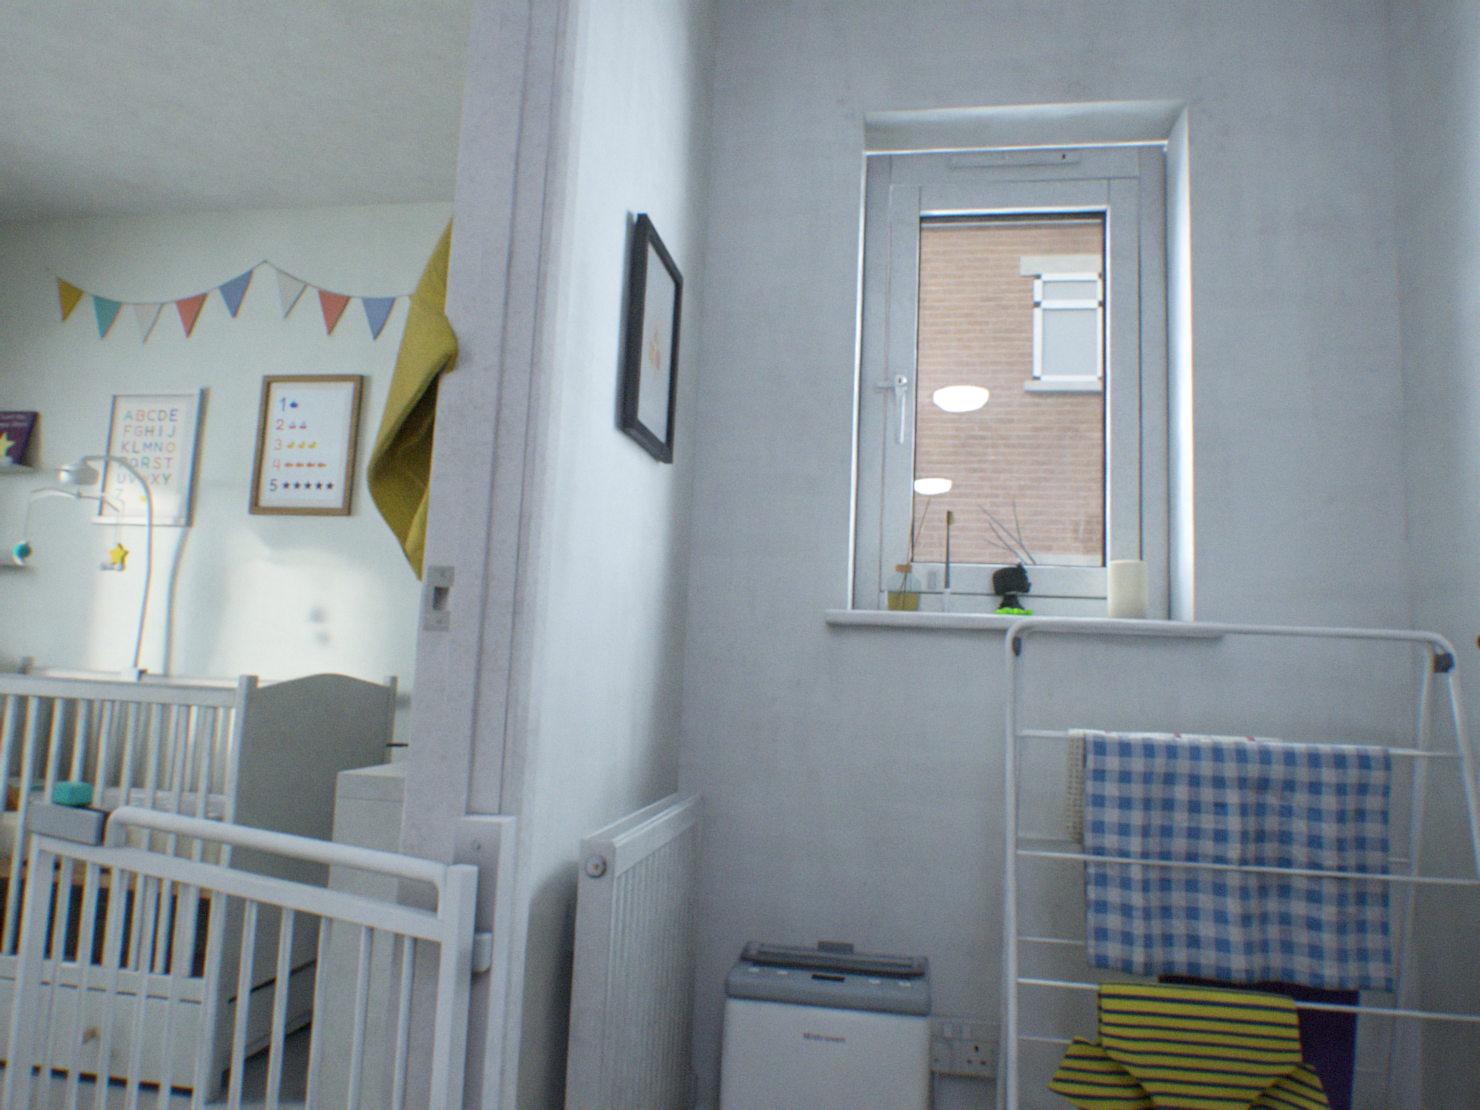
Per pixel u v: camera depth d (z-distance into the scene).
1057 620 1.467
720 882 1.790
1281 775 1.346
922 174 2.054
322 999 1.006
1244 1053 1.242
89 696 2.228
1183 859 1.354
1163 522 1.892
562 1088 1.232
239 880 1.073
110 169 2.882
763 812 1.793
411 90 2.419
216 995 2.083
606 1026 1.156
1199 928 1.335
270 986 2.317
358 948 1.517
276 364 3.034
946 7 1.927
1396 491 1.687
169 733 2.940
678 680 1.807
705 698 1.836
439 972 0.996
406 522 1.193
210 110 2.543
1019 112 1.902
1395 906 1.610
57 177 2.944
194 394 3.049
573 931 1.235
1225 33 1.832
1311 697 1.670
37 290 3.214
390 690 2.766
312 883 2.423
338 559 2.920
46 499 3.110
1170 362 1.912
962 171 2.041
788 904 1.766
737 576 1.854
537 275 1.086
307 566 2.933
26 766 2.240
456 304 1.097
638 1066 1.304
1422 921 1.588
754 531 1.860
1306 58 1.802
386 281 3.008
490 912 0.966
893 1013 1.454
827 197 1.918
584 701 1.282
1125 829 1.359
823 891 1.759
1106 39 1.867
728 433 1.891
